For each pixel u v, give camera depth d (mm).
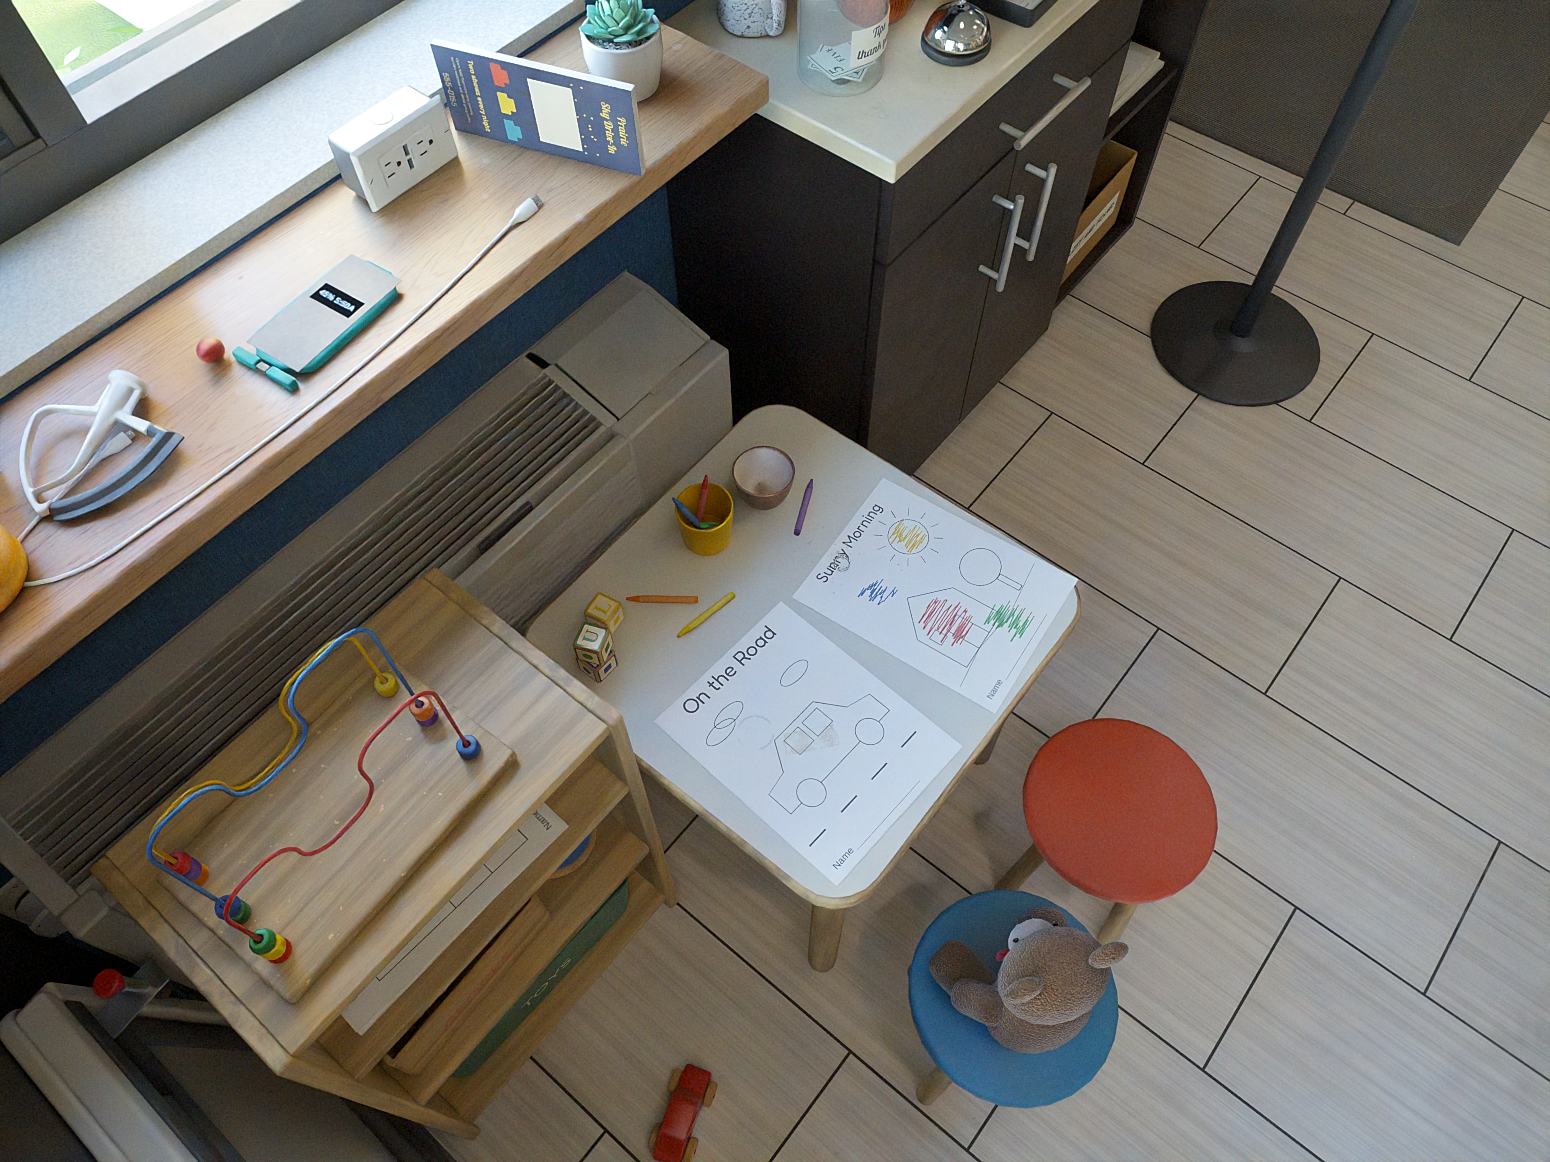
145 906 992
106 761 1233
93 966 1451
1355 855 1695
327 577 1358
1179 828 1426
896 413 1715
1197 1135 1501
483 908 1141
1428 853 1695
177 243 1053
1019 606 1347
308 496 1351
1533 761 1770
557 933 1350
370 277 1041
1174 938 1634
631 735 1266
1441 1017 1575
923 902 1664
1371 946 1625
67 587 882
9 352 984
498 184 1122
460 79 1105
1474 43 2711
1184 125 2567
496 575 1416
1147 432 2115
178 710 1287
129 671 1279
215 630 1311
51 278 1031
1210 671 1856
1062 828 1427
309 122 1143
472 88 1109
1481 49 2698
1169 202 2441
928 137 1267
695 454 1668
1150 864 1403
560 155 1141
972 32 1299
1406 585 1938
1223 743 1790
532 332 1517
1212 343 2194
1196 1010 1582
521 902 1156
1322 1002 1586
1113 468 2072
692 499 1383
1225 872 1683
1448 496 2033
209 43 1120
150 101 1092
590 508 1511
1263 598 1927
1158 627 1899
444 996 1307
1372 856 1694
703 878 1685
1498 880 1673
